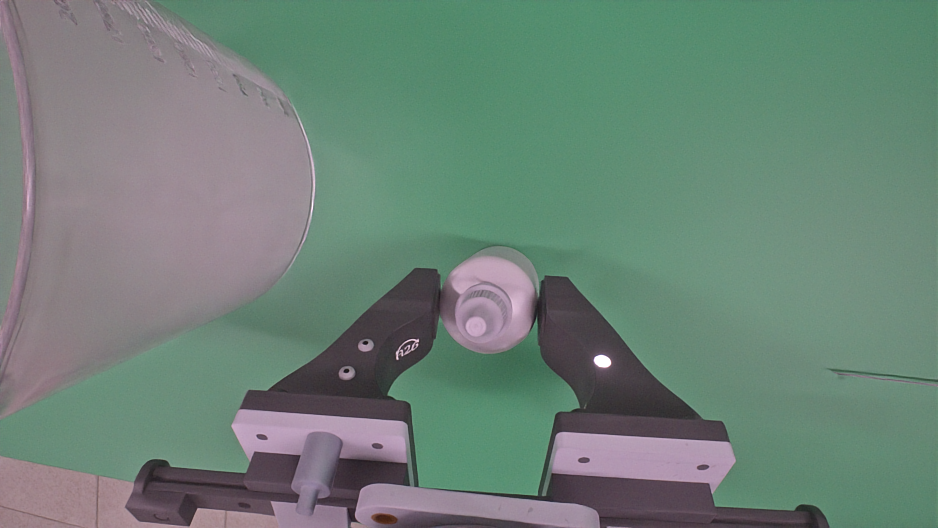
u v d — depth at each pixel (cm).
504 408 25.4
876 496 23.8
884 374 23.2
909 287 22.7
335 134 25.0
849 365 23.3
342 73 24.6
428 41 24.0
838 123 22.3
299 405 13.4
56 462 28.9
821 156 22.5
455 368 25.5
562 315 17.6
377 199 25.1
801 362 23.6
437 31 23.9
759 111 22.6
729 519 13.5
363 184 25.1
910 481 23.5
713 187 23.2
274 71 25.0
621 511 13.1
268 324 26.4
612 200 23.8
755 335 23.7
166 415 27.7
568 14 23.2
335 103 24.8
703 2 22.4
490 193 24.4
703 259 23.6
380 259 25.4
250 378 26.9
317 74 24.8
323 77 24.8
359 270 25.6
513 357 25.1
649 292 24.0
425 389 25.8
